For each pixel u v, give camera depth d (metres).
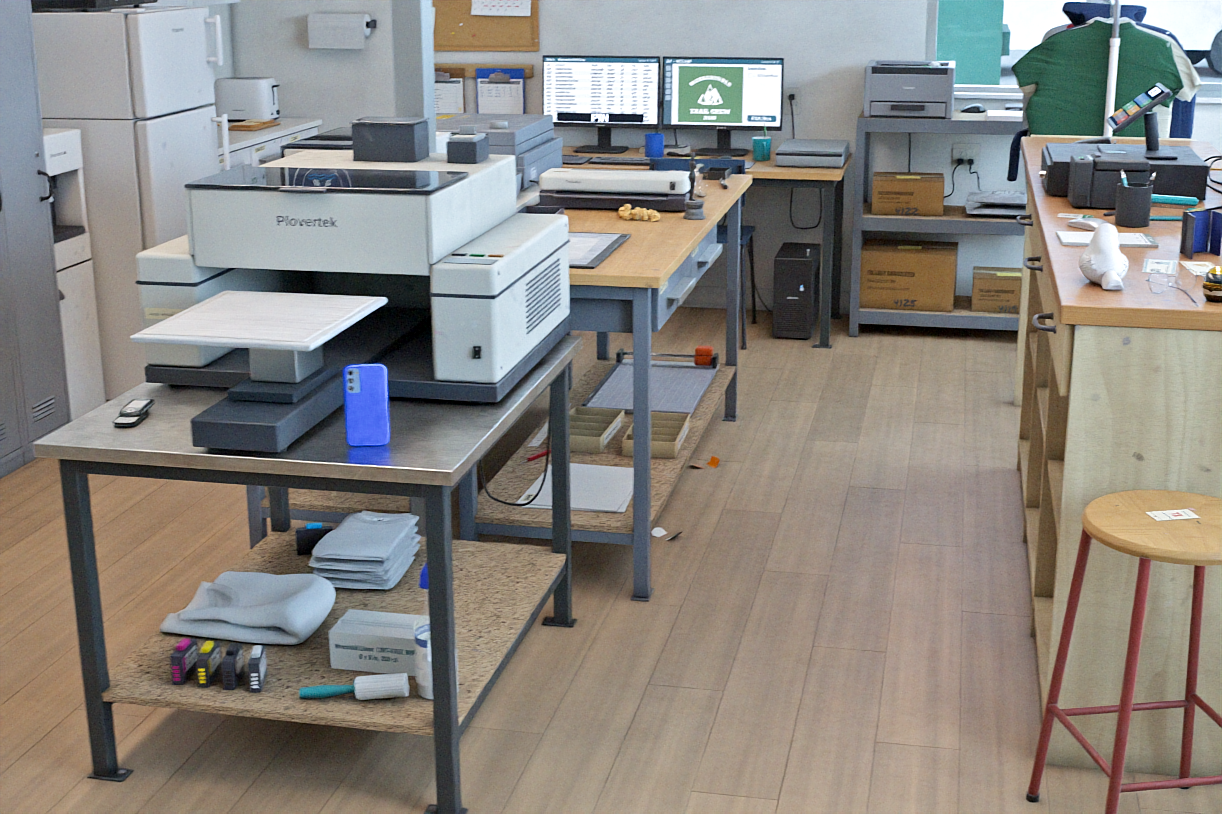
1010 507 4.922
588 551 4.592
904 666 3.858
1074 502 3.227
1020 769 3.376
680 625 4.097
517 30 7.389
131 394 3.452
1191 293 3.212
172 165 5.845
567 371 3.927
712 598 4.262
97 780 3.349
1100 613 3.279
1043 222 4.006
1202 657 3.258
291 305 3.210
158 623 4.120
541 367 3.649
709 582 4.367
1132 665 2.850
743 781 3.339
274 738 3.526
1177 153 4.505
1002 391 6.167
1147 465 3.175
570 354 3.818
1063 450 3.870
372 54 7.576
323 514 4.396
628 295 4.037
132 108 5.662
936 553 4.561
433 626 3.085
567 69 7.207
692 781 3.340
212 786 3.326
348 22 7.434
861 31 7.075
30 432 5.370
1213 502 3.025
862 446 5.516
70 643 4.003
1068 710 3.190
